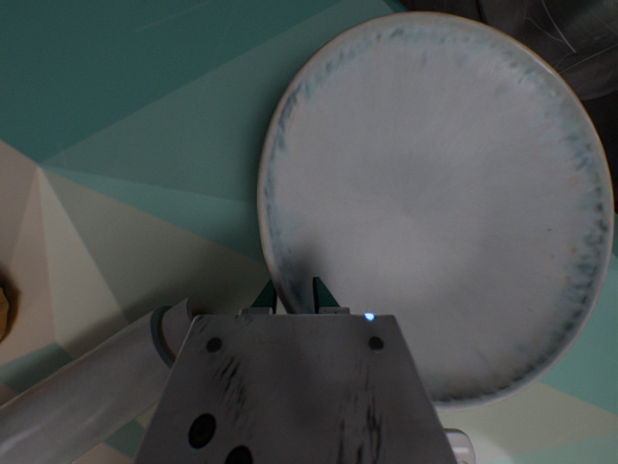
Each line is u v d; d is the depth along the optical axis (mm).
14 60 189
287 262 146
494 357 177
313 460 60
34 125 188
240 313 119
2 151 183
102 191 195
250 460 59
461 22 168
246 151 219
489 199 224
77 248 189
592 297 177
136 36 207
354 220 210
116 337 151
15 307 179
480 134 212
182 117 210
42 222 185
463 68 189
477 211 228
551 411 265
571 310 180
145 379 138
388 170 219
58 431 128
